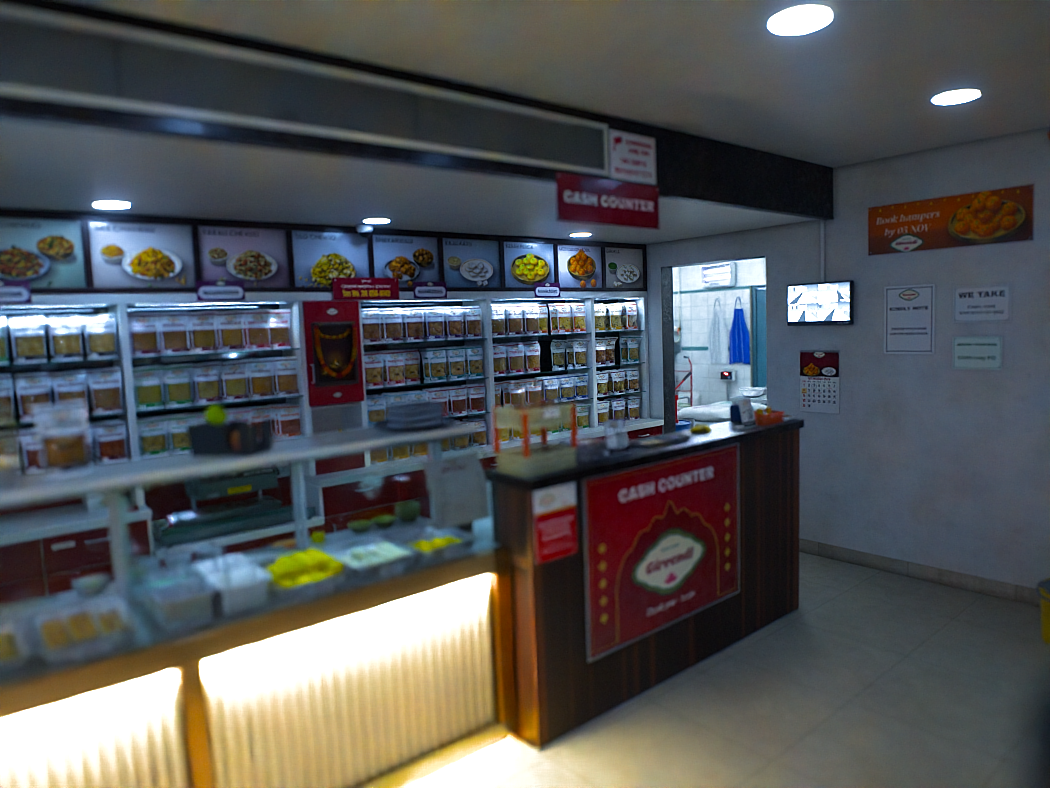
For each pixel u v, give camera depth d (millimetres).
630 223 3333
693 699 3092
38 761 1819
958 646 3444
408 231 4391
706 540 3373
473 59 2475
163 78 2042
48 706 1801
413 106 2586
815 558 4819
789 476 3836
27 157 2277
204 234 3646
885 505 4471
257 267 3830
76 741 1874
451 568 2594
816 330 4727
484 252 4786
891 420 4395
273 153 2406
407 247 4410
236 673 2145
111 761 1932
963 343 4028
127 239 3419
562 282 5249
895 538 4439
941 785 2427
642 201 3379
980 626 3649
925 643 3497
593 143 3178
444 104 2666
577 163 3104
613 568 2967
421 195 3293
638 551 3062
